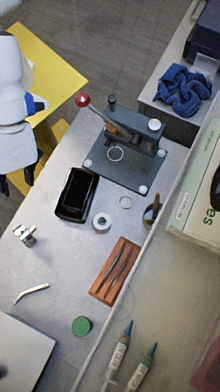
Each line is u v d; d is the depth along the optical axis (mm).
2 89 663
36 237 936
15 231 881
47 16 2285
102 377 514
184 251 592
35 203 969
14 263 914
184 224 544
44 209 962
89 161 984
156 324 554
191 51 984
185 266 584
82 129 1042
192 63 1038
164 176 982
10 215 1831
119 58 2147
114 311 553
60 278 897
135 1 2301
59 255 917
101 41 2197
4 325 772
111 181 983
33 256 919
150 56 2144
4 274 905
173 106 960
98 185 980
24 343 758
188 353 537
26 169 827
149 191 969
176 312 559
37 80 1061
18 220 954
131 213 949
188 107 967
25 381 731
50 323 860
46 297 882
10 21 2283
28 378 733
